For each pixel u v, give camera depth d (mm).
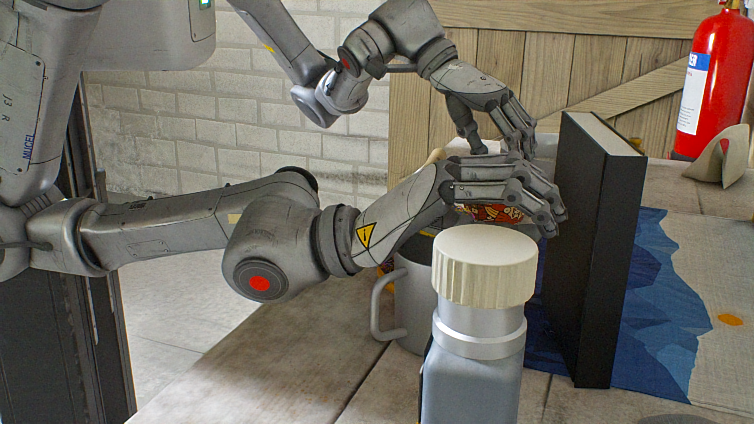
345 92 1054
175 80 2962
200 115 2975
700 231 946
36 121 645
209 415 549
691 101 1666
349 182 2809
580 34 2233
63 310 846
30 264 710
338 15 2582
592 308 561
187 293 2553
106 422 983
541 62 2310
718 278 804
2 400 881
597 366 581
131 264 2785
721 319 710
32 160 666
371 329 605
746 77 1611
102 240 683
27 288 830
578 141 602
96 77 3118
